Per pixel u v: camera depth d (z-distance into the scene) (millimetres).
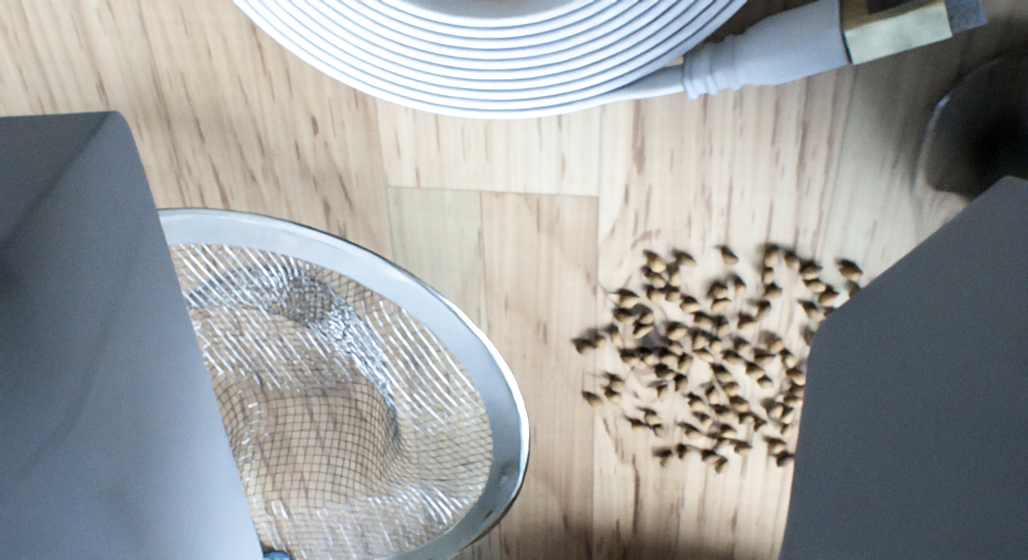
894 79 231
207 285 283
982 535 57
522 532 338
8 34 258
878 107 236
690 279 270
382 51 238
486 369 260
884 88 233
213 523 128
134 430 107
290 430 327
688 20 223
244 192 275
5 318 86
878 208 250
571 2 224
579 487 322
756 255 263
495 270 278
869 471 61
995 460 61
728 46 226
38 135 102
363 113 256
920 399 65
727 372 284
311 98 255
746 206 255
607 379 294
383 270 247
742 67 222
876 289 74
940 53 227
